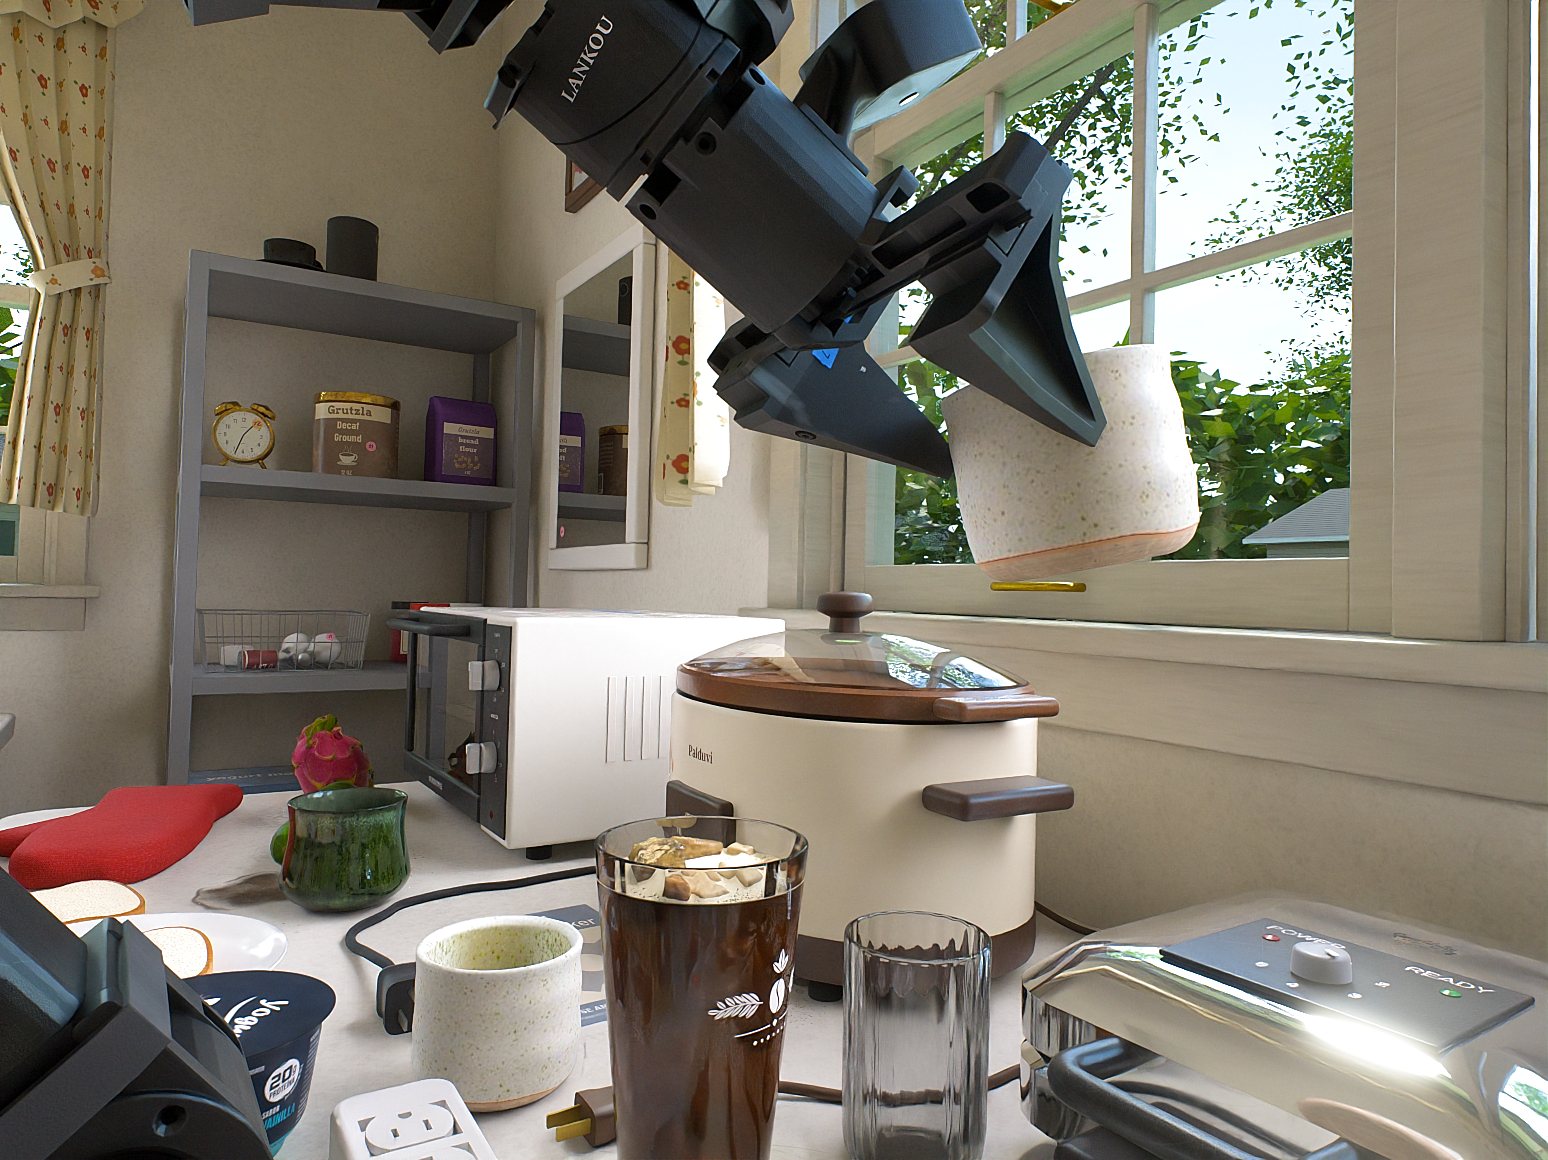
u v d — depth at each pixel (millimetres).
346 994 610
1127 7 866
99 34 1849
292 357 2099
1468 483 587
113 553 1929
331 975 639
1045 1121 429
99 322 1824
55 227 1791
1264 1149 349
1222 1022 381
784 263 293
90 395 1843
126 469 1941
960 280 272
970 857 607
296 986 473
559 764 907
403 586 2214
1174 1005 397
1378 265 678
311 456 2117
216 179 2028
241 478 1720
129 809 952
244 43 2058
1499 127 598
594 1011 580
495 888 824
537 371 2039
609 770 934
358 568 2164
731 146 279
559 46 265
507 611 1070
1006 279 259
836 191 292
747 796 640
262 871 863
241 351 2049
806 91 320
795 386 367
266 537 2070
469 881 849
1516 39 600
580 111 275
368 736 2172
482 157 2317
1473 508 584
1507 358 599
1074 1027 418
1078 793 819
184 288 1996
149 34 1969
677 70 271
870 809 598
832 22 1202
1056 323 299
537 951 542
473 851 944
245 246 2055
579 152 287
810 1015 596
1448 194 602
